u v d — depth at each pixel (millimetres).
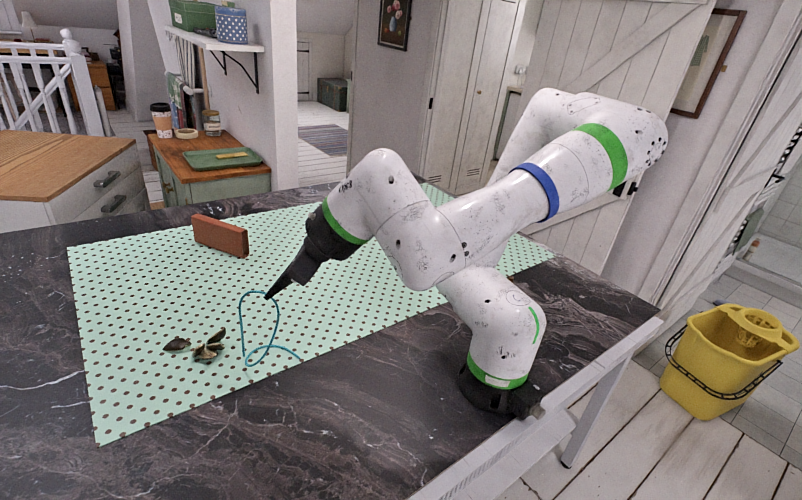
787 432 1994
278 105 1690
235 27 1551
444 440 811
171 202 2095
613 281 2196
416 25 2905
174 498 663
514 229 639
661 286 2040
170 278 1140
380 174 614
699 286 2500
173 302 1058
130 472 690
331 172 4258
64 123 4568
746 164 1836
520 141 857
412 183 625
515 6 3431
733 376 1823
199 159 1840
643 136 674
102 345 911
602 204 1971
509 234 639
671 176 1866
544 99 832
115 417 768
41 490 651
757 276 3169
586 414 1549
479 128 3850
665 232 1939
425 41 2872
